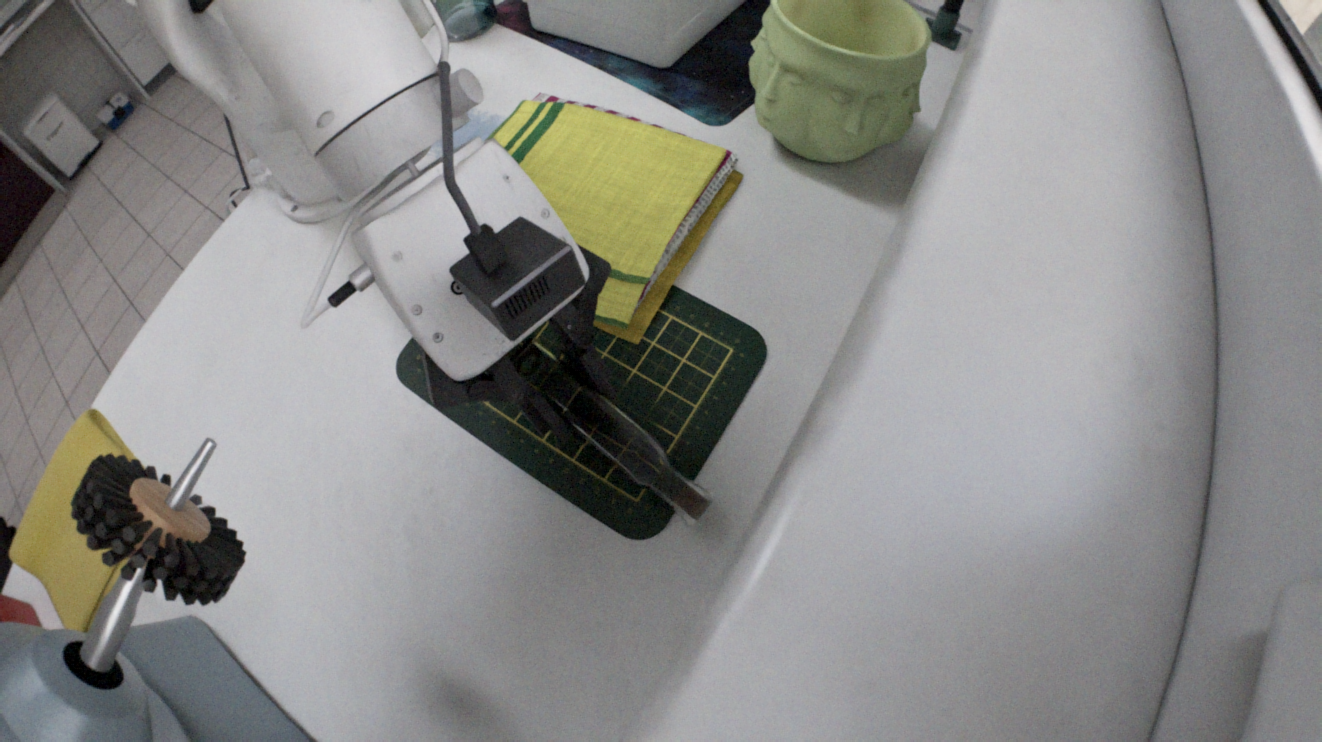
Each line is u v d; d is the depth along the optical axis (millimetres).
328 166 204
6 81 1300
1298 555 58
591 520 340
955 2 486
